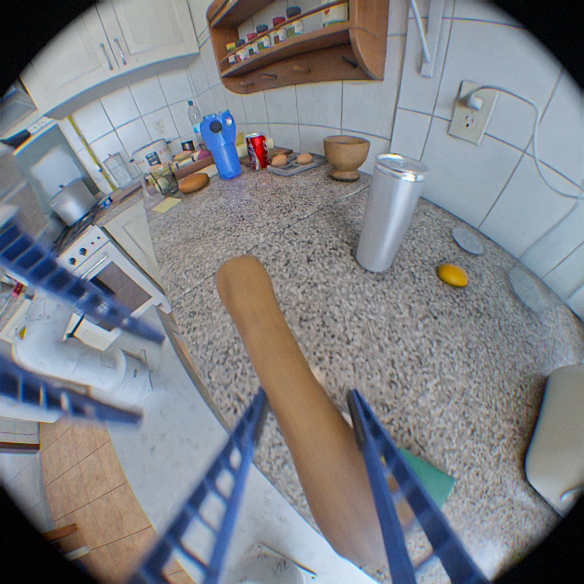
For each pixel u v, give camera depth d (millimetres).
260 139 449
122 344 395
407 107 260
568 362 123
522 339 169
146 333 53
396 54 186
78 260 601
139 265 954
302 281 266
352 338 213
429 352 190
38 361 126
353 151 353
